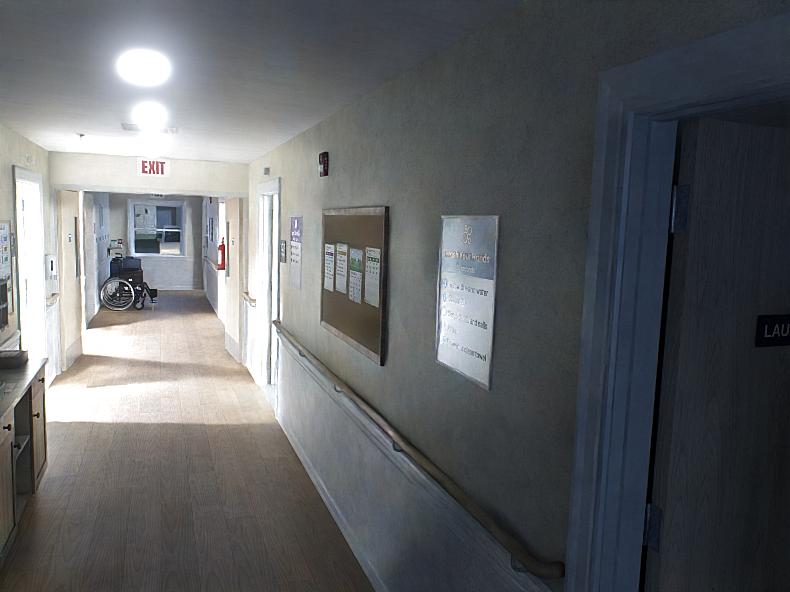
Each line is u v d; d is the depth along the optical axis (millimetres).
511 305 1882
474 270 2093
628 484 1487
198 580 3106
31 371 3749
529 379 1793
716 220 1438
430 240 2442
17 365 3807
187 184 7180
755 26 1078
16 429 3690
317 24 2074
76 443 4897
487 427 2027
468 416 2152
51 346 6727
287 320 5219
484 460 2048
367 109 3166
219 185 7303
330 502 3898
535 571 1635
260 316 6719
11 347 4914
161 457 4670
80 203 9472
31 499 3919
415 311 2592
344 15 1974
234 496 4057
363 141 3232
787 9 1048
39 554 3294
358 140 3313
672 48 1283
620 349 1448
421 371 2538
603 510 1495
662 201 1439
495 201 1966
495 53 1958
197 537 3522
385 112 2914
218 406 5978
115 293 11642
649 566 1535
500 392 1947
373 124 3079
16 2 1955
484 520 1887
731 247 1466
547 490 1714
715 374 1496
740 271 1487
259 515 3808
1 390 3143
